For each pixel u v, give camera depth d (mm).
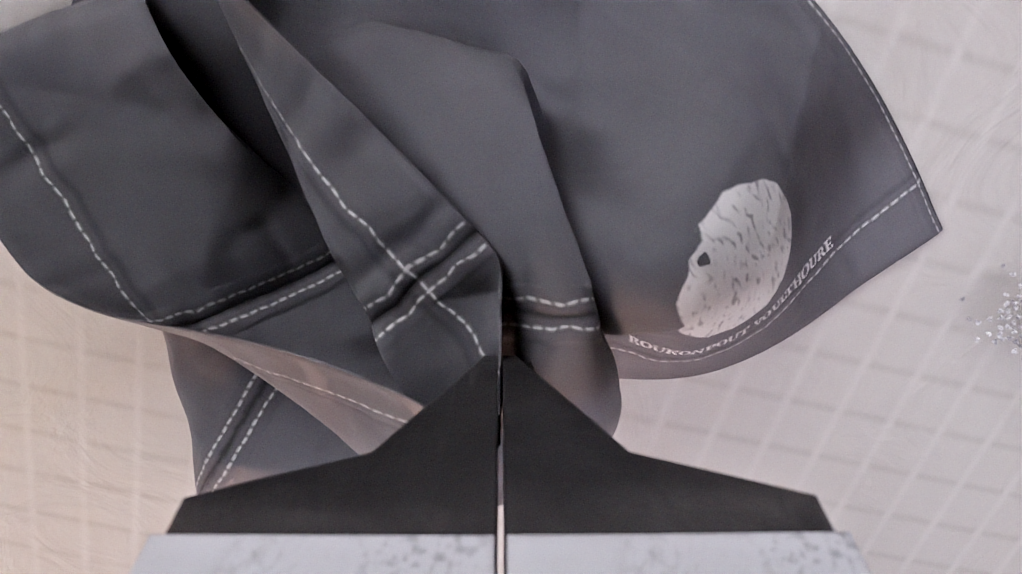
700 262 144
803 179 167
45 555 239
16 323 200
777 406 211
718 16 153
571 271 139
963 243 189
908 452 219
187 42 156
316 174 139
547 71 167
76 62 154
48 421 215
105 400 212
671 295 145
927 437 216
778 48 158
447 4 162
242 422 191
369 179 136
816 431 215
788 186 161
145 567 74
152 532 234
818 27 162
